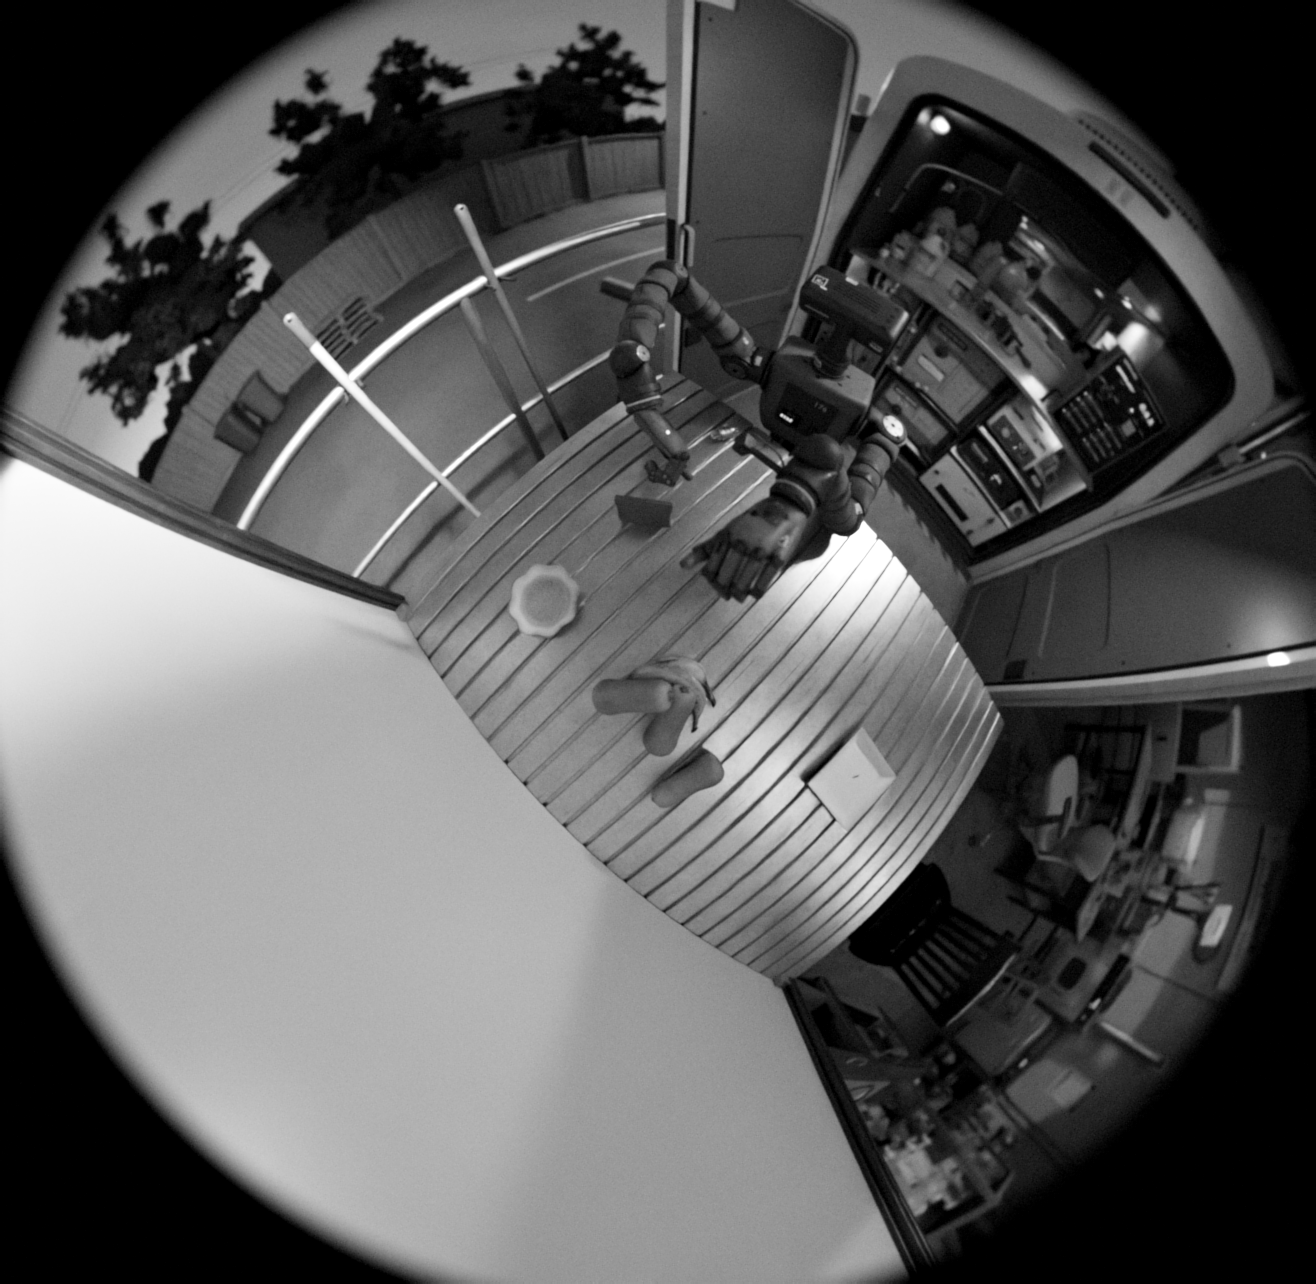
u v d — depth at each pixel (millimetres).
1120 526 360
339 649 356
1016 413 714
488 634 608
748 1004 354
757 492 648
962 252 467
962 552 1447
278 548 277
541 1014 172
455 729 513
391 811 264
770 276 814
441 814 332
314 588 364
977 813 1208
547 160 1937
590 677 607
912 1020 880
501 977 189
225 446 2051
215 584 154
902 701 582
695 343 1000
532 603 608
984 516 1216
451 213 2184
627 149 2208
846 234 606
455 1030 101
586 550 631
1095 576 483
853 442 1550
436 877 245
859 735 557
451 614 615
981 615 1151
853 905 509
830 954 1114
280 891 84
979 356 694
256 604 221
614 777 568
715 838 558
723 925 514
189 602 108
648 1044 191
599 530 637
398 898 184
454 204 2023
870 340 349
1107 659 354
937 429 1205
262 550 240
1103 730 835
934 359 913
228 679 141
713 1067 178
